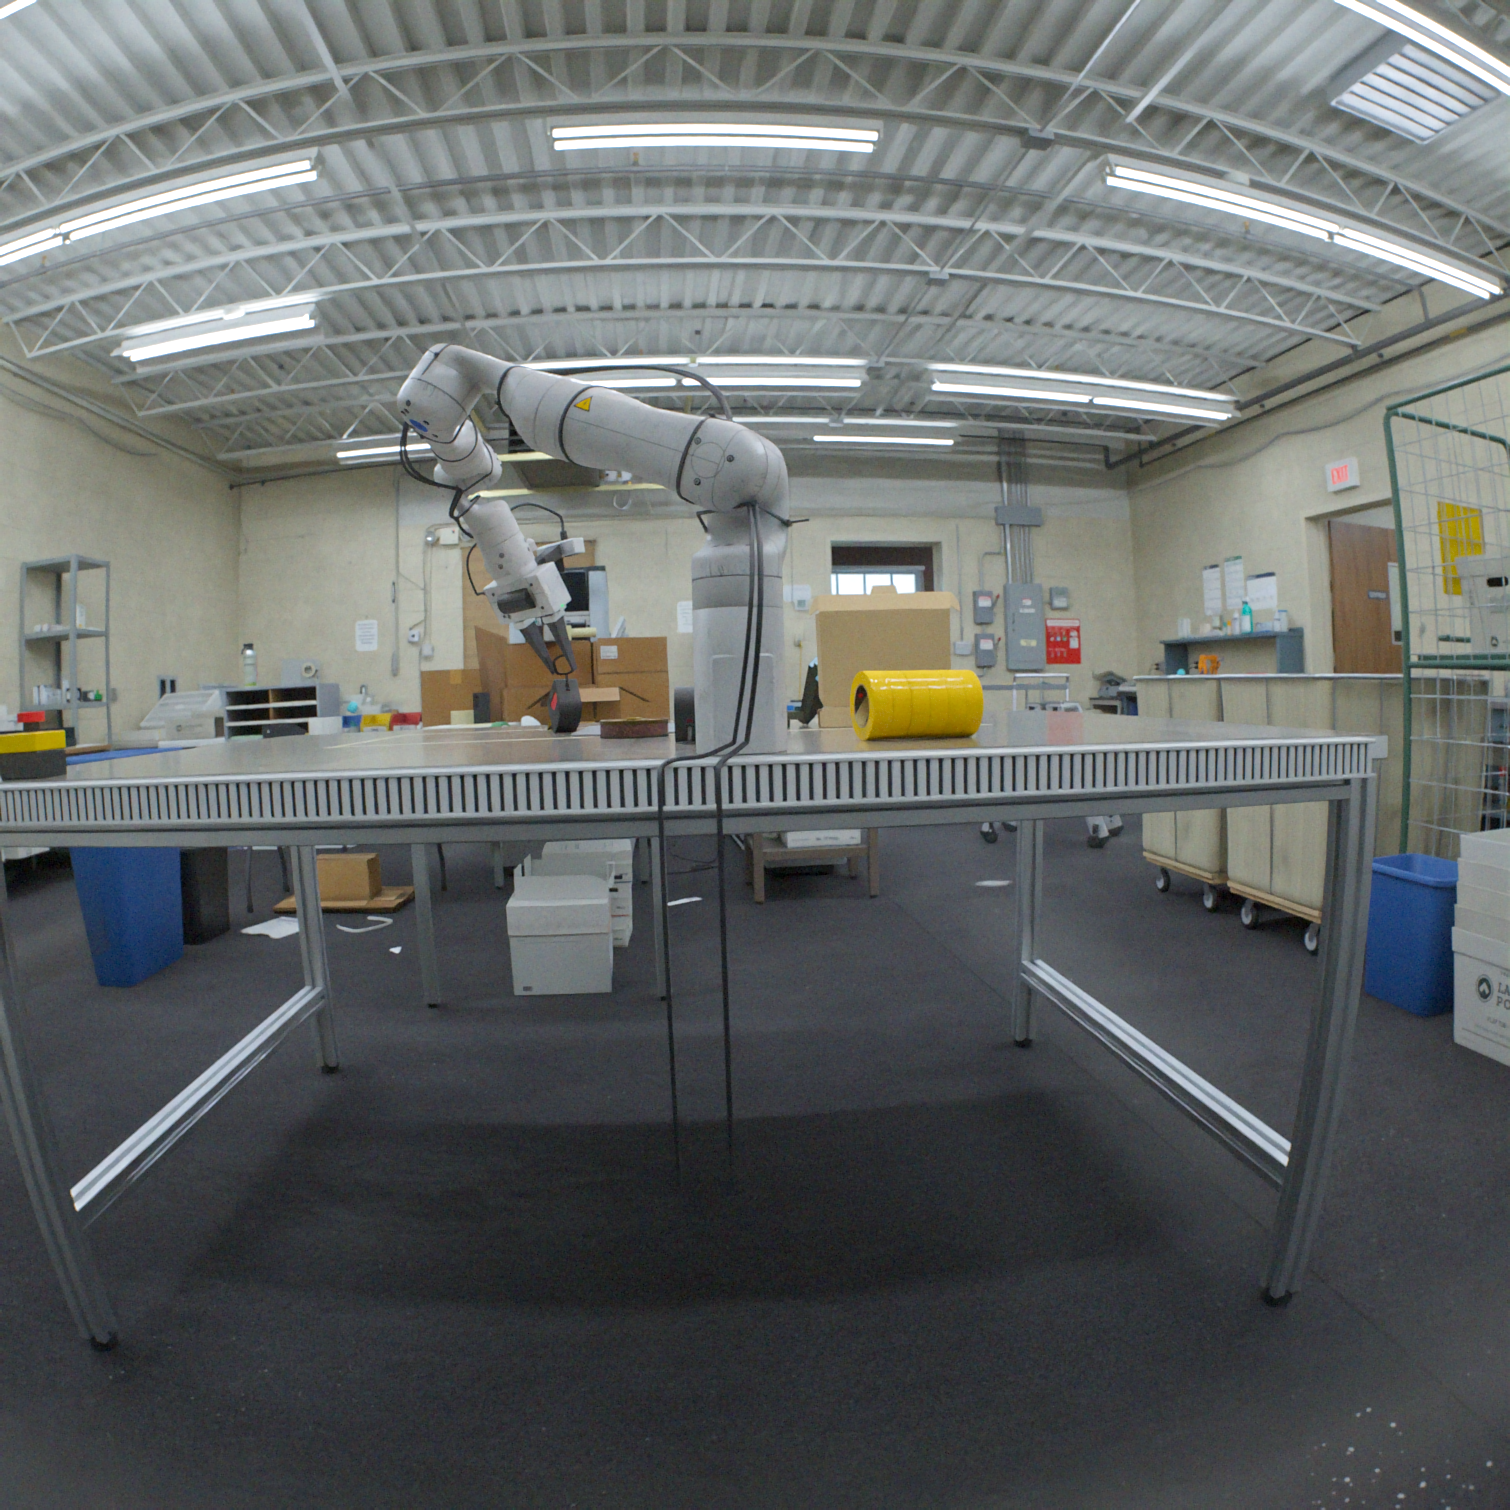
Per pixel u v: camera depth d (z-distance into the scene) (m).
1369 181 3.344
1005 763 0.911
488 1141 1.787
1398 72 2.265
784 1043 2.346
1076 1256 1.289
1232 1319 1.047
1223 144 3.373
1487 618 2.008
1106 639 8.998
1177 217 3.834
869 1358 1.096
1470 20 1.813
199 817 0.860
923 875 4.423
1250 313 5.360
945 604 1.425
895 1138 1.779
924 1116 1.872
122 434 5.788
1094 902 3.678
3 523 4.397
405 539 8.356
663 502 8.541
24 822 0.840
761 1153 1.745
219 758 1.191
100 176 3.039
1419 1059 1.762
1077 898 3.769
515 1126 1.864
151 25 2.131
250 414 6.986
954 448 8.732
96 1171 1.077
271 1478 0.779
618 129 2.845
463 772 0.873
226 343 4.326
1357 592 6.107
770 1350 1.127
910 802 0.958
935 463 8.727
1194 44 2.276
